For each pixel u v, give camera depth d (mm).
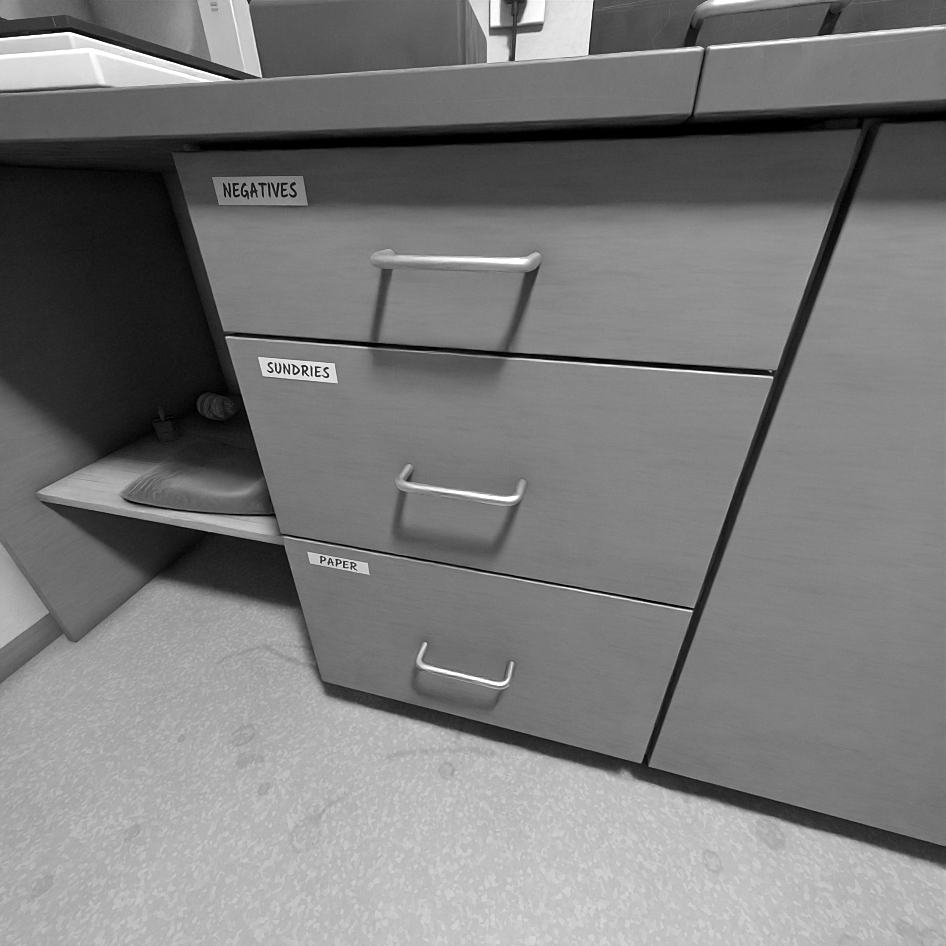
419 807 681
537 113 291
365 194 361
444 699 685
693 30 356
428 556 544
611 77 274
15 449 794
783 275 318
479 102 296
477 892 599
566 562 494
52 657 908
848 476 374
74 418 877
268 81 321
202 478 841
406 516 521
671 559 458
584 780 710
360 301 407
